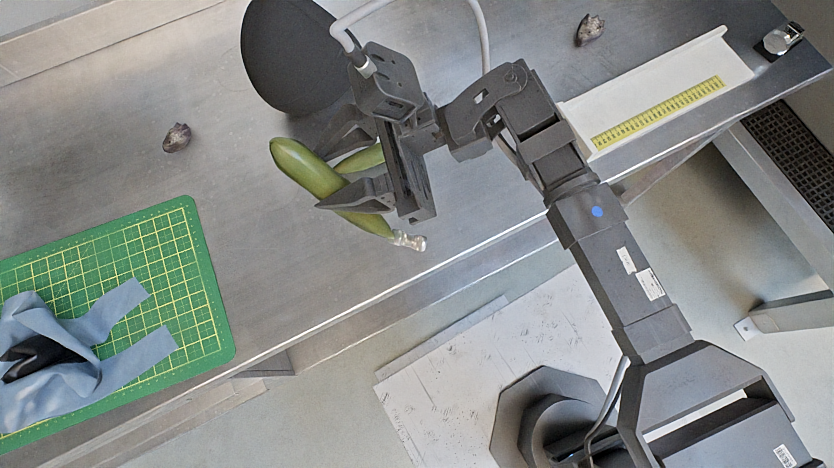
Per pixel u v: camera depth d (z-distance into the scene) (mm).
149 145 789
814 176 1292
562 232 340
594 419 618
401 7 878
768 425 281
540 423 617
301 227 742
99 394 653
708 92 802
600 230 325
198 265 720
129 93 821
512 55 843
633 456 300
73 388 615
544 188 346
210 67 838
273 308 702
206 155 783
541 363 719
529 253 1470
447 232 738
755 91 817
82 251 728
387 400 703
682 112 791
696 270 1634
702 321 1578
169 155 783
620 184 1542
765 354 1544
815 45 1186
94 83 828
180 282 712
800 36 802
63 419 652
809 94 1266
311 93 706
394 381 712
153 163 778
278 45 654
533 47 848
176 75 833
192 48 851
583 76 828
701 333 1566
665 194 1724
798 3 1174
